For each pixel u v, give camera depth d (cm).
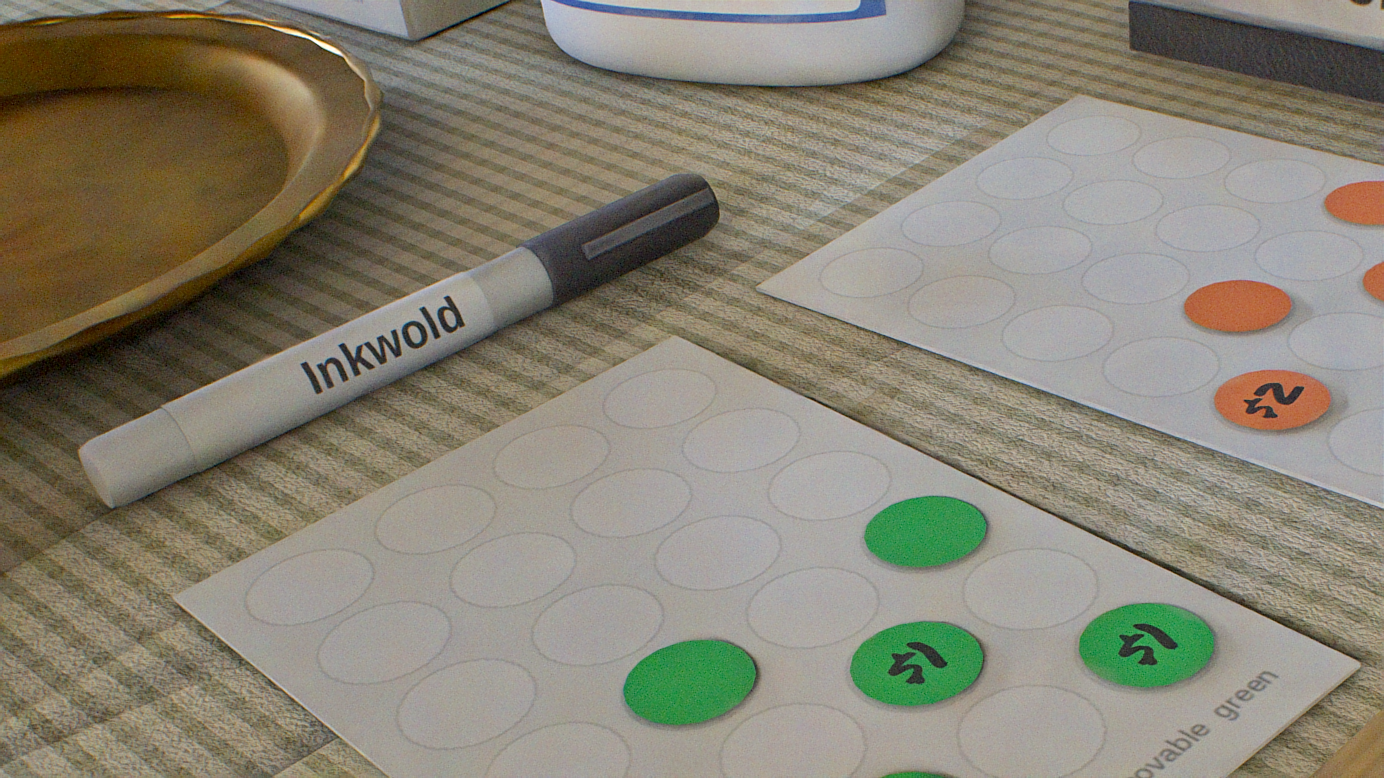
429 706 27.8
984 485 30.9
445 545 31.0
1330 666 26.5
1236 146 39.8
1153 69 43.8
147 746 28.0
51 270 39.9
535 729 27.1
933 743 26.1
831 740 26.3
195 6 53.7
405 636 29.2
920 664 27.3
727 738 26.6
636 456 32.6
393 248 40.3
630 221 37.2
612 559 30.2
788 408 33.3
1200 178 38.8
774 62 44.0
